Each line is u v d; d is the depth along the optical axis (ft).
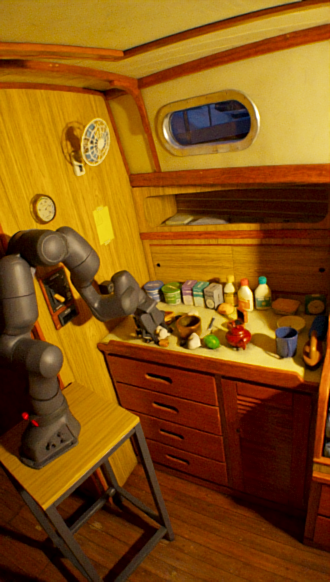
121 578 4.302
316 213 5.056
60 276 4.346
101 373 5.318
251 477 4.968
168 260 5.909
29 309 3.148
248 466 4.880
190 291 5.544
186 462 5.659
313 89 3.040
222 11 1.704
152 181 5.158
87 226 4.777
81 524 5.146
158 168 5.010
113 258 5.336
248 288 5.035
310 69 2.948
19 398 5.294
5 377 5.167
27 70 2.925
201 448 5.206
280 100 3.313
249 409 4.304
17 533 5.544
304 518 4.906
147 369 4.905
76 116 4.397
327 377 3.392
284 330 4.166
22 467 3.514
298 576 4.242
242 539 4.872
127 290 4.125
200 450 5.244
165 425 5.367
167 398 5.006
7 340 3.224
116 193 5.265
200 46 3.188
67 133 4.298
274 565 4.446
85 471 3.395
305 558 4.430
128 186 5.513
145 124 4.617
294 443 4.210
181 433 5.265
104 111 4.853
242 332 4.328
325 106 3.061
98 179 4.887
